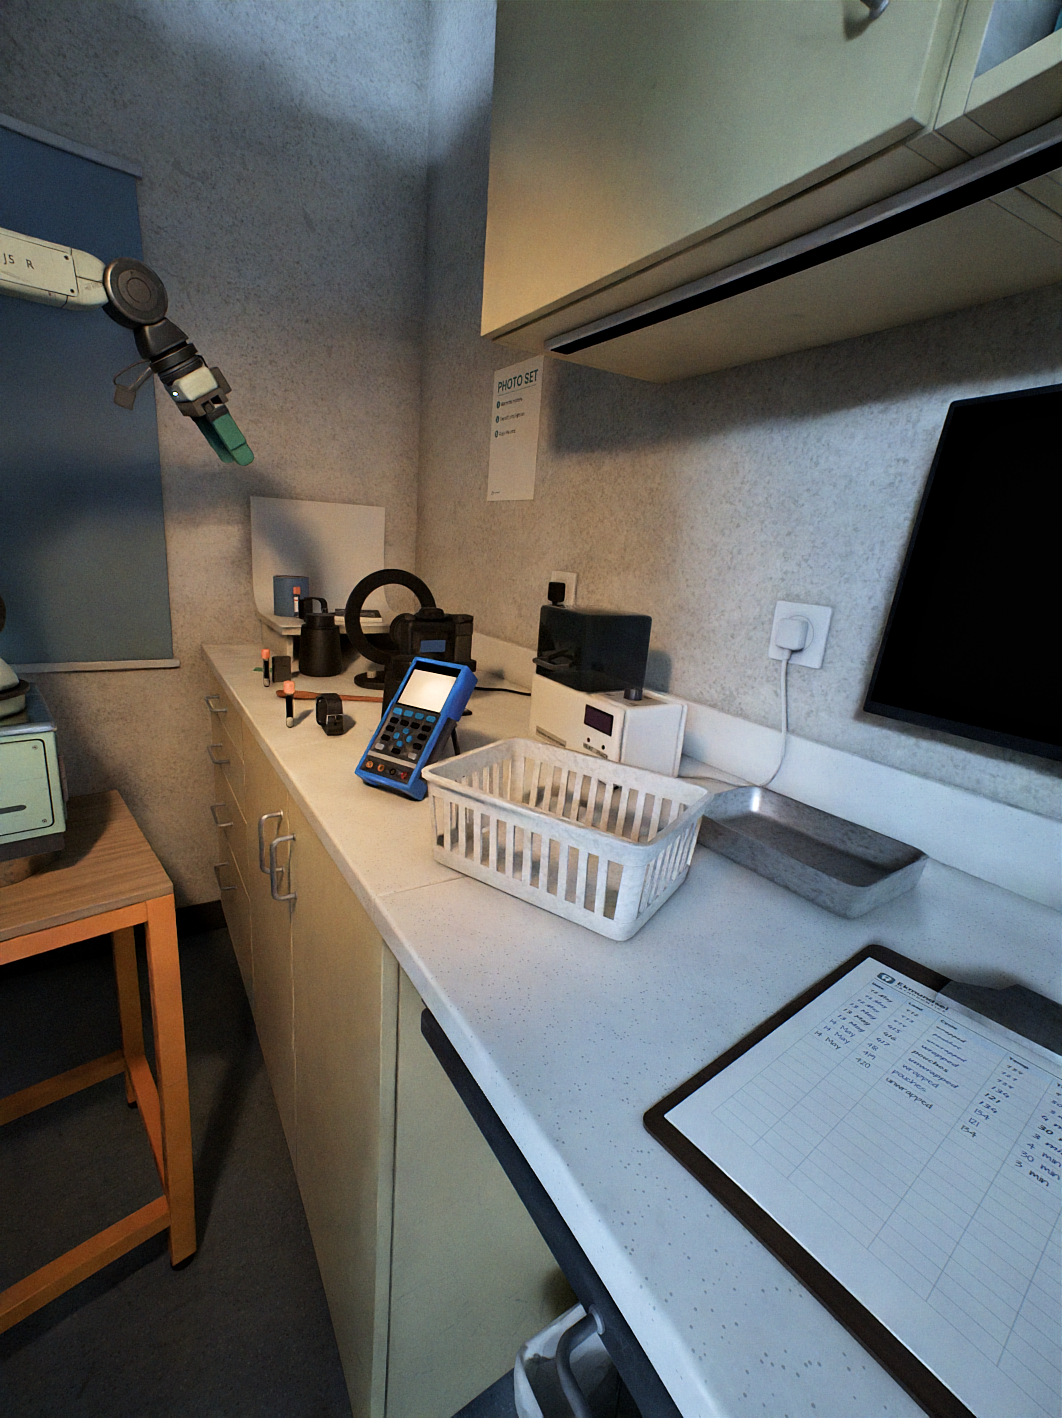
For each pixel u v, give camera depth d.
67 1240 1.121
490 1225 0.804
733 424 0.951
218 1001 1.673
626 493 1.160
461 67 1.540
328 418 1.763
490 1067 0.409
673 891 0.622
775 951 0.548
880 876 0.686
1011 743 0.584
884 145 0.442
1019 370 0.656
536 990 0.481
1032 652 0.573
